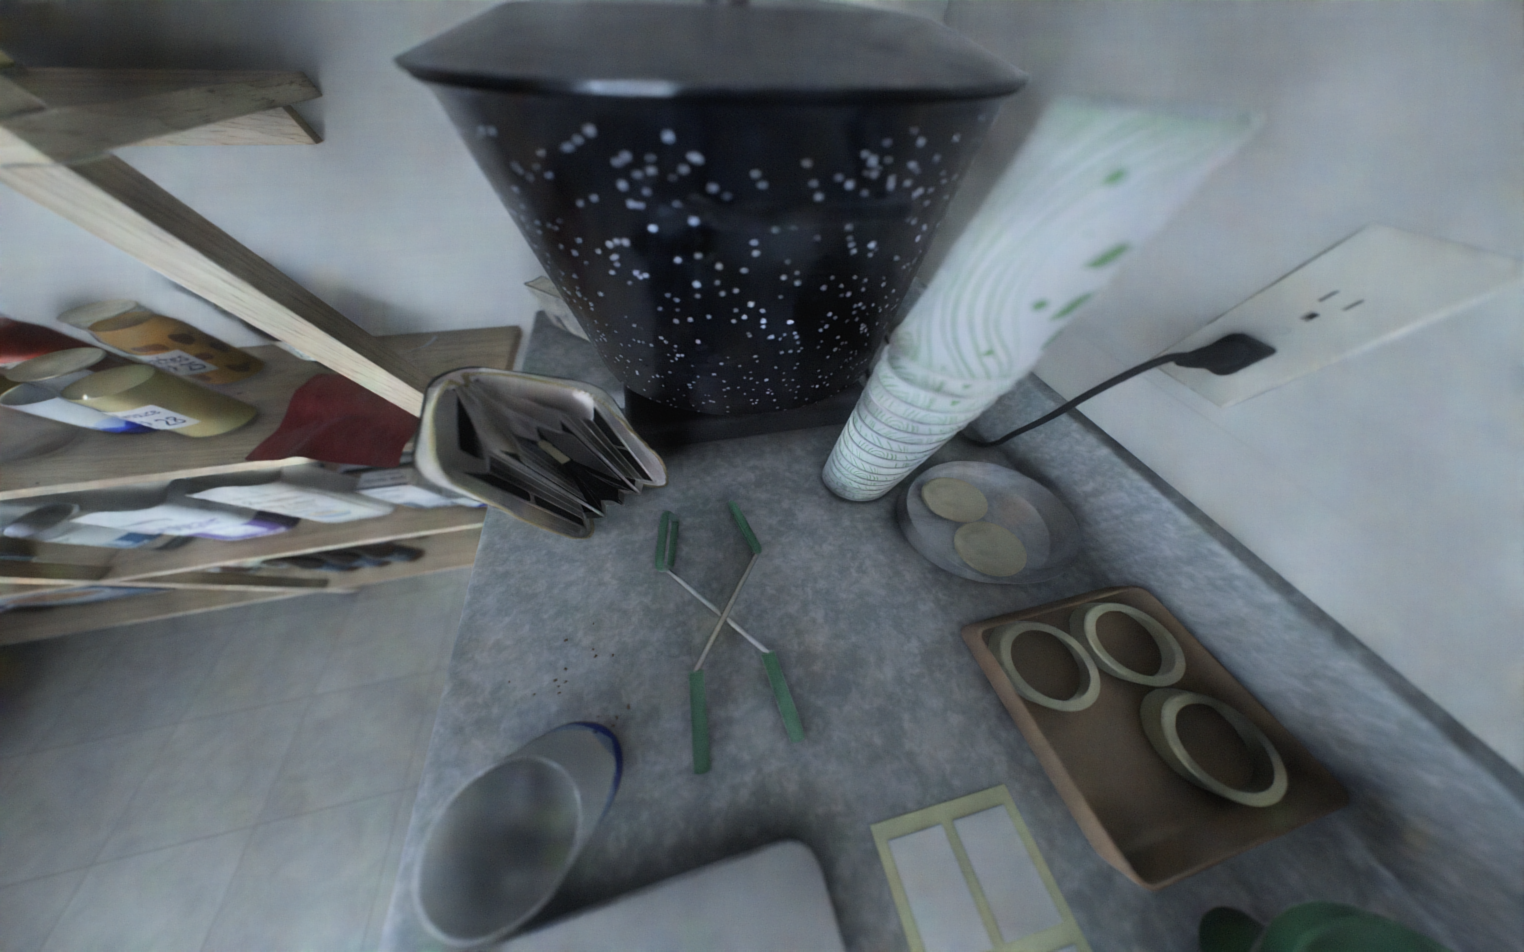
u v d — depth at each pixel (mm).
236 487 555
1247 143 204
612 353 285
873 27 133
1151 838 214
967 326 151
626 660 271
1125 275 273
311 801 793
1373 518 194
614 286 203
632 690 259
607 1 129
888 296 244
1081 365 320
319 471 636
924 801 225
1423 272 163
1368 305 178
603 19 124
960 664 275
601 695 257
